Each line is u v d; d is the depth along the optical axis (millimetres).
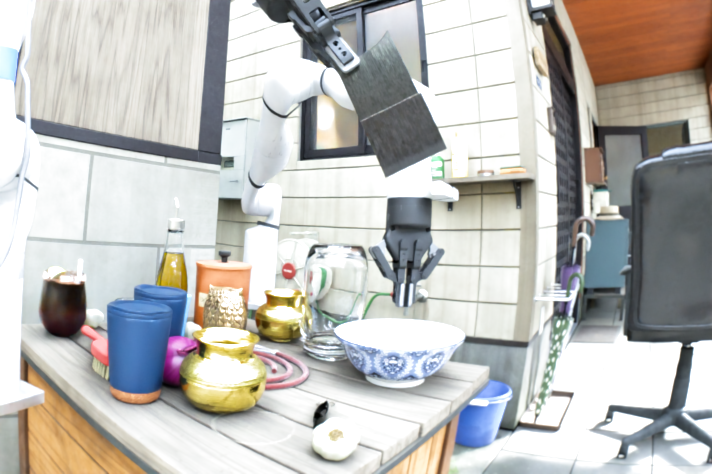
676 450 755
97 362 607
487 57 1830
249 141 2734
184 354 576
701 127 3983
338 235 2242
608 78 4982
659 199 1012
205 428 452
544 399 1328
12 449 760
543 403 1327
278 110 1012
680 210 950
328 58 534
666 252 974
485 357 1526
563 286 1570
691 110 4134
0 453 740
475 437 1261
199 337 556
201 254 1177
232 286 922
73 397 526
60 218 946
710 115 3892
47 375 598
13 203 512
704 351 1435
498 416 1264
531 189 1569
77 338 760
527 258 1513
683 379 898
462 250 1739
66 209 958
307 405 529
